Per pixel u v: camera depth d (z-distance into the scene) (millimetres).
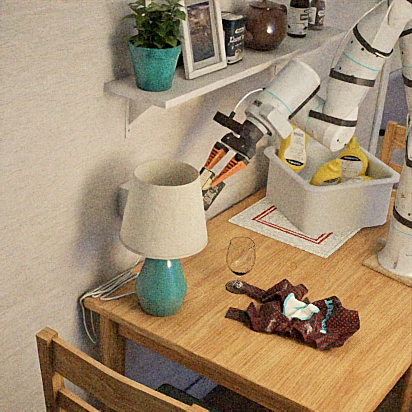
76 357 1600
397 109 3678
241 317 1973
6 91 1610
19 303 1851
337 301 1965
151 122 2055
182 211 1798
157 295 1917
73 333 2066
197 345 1869
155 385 2520
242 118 2439
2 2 1530
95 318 2127
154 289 1916
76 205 1910
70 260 1958
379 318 2015
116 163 1988
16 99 1640
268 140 2627
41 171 1771
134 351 2348
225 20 1988
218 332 1919
